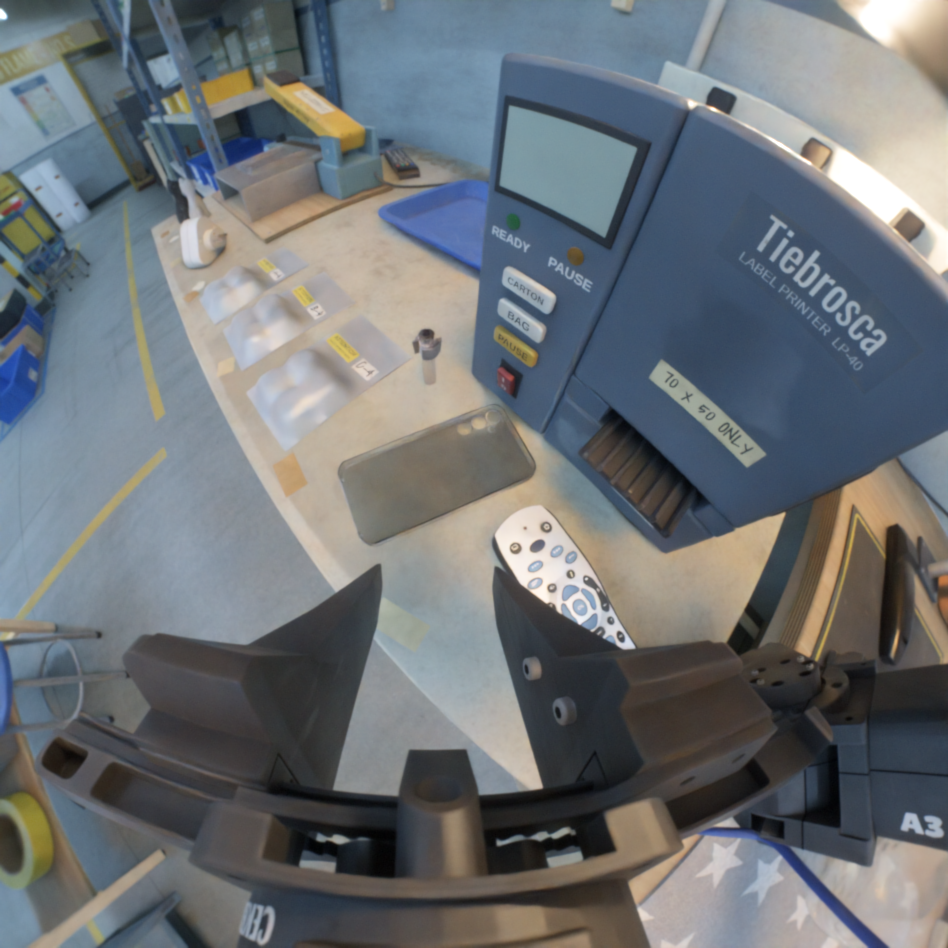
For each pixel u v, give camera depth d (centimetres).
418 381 32.7
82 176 207.0
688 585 26.5
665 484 21.4
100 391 114.0
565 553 24.4
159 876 40.5
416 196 44.4
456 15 31.2
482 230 45.0
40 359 122.3
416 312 36.7
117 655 72.3
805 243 6.9
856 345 7.3
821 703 7.1
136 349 125.5
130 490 96.8
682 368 14.9
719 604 25.9
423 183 52.8
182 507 97.2
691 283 11.6
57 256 154.6
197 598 86.2
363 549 26.1
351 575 25.2
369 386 32.0
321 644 6.5
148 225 191.4
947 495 25.2
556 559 24.1
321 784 5.7
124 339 128.6
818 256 6.8
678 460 19.0
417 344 27.7
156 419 110.0
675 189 9.2
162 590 85.0
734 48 16.4
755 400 12.6
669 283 12.5
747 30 13.8
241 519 98.2
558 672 6.7
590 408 22.7
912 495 27.7
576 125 9.6
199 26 57.3
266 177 39.7
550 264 16.7
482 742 20.9
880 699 5.5
